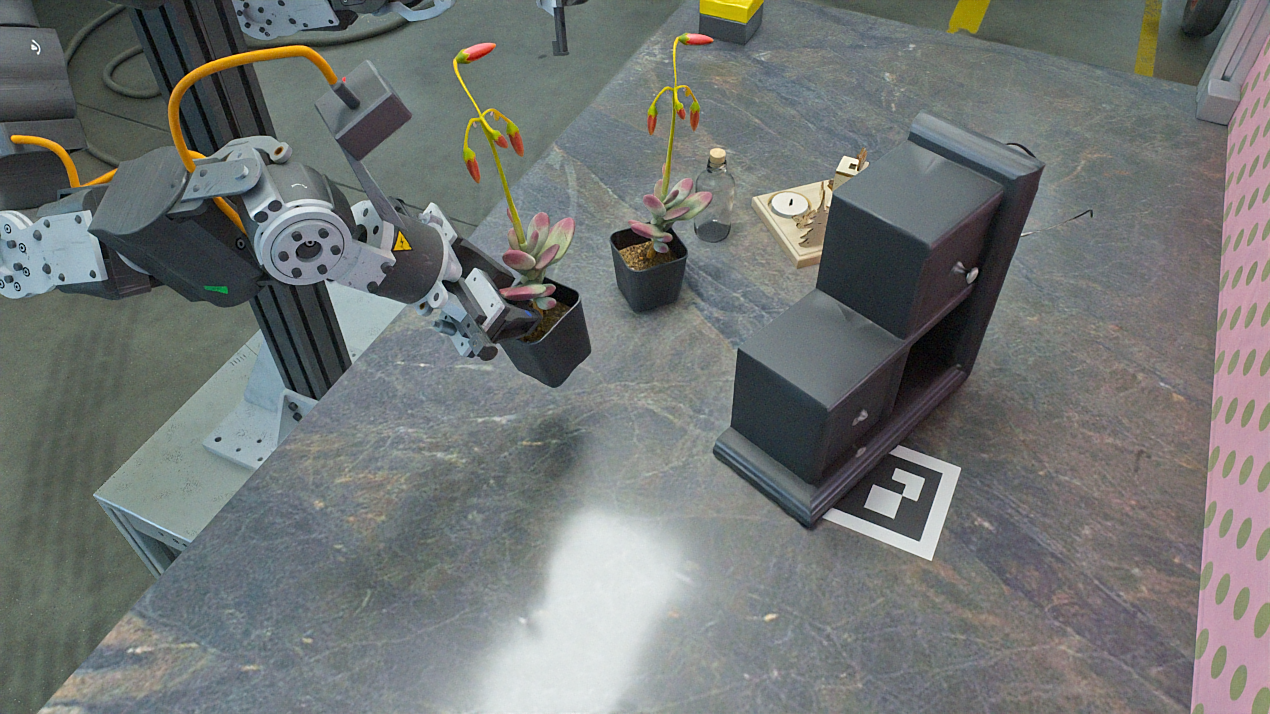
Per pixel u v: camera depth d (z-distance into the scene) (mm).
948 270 708
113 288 592
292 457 789
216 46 807
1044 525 739
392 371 855
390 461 786
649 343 877
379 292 607
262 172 534
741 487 766
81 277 590
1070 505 751
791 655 667
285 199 530
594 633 679
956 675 655
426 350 873
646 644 673
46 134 620
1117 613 686
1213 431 793
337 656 668
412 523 744
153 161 569
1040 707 639
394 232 588
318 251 549
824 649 670
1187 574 708
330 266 556
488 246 973
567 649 671
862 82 1187
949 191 689
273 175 545
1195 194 1027
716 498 758
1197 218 999
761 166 1065
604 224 996
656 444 796
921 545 727
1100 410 818
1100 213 1005
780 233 966
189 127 858
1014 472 774
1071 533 733
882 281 700
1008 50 1240
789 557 721
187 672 660
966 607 691
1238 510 676
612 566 717
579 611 691
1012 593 698
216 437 1181
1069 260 953
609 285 932
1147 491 760
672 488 765
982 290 760
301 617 689
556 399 831
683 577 710
